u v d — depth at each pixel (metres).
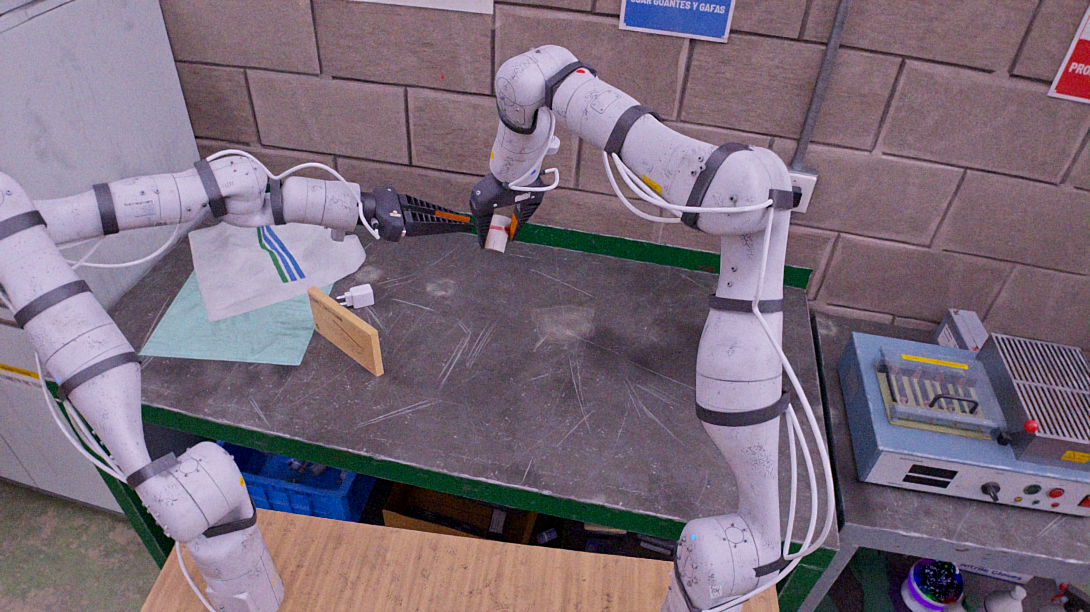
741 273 0.731
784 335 1.462
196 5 1.463
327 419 1.228
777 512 0.746
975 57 1.200
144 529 1.600
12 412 1.639
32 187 1.233
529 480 1.149
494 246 1.154
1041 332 1.530
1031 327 1.528
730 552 0.744
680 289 1.568
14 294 0.739
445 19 1.375
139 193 0.866
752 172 0.646
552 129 0.927
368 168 1.651
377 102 1.528
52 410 0.828
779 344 0.714
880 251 1.495
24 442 1.729
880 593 1.690
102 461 1.424
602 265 1.624
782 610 1.218
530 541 1.785
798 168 1.393
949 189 1.368
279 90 1.560
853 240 1.493
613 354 1.393
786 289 1.588
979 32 1.171
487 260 1.617
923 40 1.204
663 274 1.608
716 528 0.764
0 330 1.413
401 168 1.631
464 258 1.619
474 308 1.482
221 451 0.814
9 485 2.035
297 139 1.636
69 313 0.756
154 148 1.552
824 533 0.629
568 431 1.234
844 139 1.355
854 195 1.427
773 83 1.318
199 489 0.779
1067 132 1.239
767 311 0.706
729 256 0.747
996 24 1.156
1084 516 1.195
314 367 1.325
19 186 0.769
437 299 1.500
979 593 1.702
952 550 1.168
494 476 1.152
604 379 1.338
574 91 0.788
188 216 0.917
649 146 0.715
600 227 1.618
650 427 1.250
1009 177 1.328
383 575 1.045
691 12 1.264
